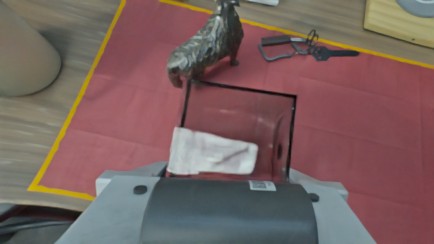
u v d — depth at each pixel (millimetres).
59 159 261
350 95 325
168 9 336
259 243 83
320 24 358
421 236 277
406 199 288
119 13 326
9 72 247
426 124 323
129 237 90
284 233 84
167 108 291
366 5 370
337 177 287
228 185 96
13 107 274
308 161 289
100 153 268
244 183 99
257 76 319
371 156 300
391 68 346
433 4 360
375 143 306
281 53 334
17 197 248
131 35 317
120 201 108
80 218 96
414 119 324
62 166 259
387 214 280
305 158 290
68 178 256
